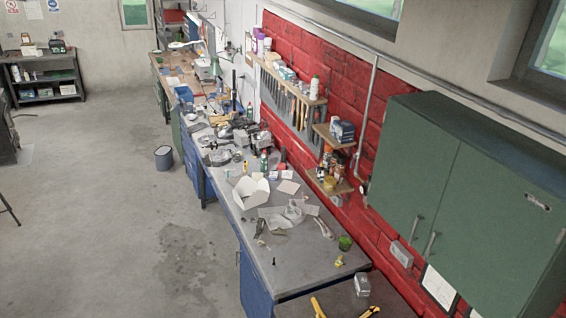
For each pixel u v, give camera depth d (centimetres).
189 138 371.2
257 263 233.0
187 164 417.5
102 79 660.3
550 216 106.7
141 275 330.4
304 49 277.5
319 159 285.9
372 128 219.2
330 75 252.7
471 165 128.1
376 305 210.9
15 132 476.7
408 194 159.6
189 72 512.9
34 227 372.7
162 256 350.1
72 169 459.9
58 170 456.5
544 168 117.0
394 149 162.9
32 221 379.6
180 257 350.3
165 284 323.6
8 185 426.4
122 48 649.5
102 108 607.9
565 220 103.1
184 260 347.5
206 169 325.9
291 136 325.5
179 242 366.4
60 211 394.6
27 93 586.0
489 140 131.0
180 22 593.6
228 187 296.7
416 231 158.9
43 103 611.2
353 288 219.9
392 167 166.2
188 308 305.1
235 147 349.9
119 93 662.5
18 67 582.1
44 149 494.5
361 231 249.6
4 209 392.3
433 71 170.0
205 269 339.9
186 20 557.1
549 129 128.5
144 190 432.8
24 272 326.0
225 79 476.4
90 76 649.9
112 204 408.8
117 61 656.2
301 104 282.5
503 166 117.4
